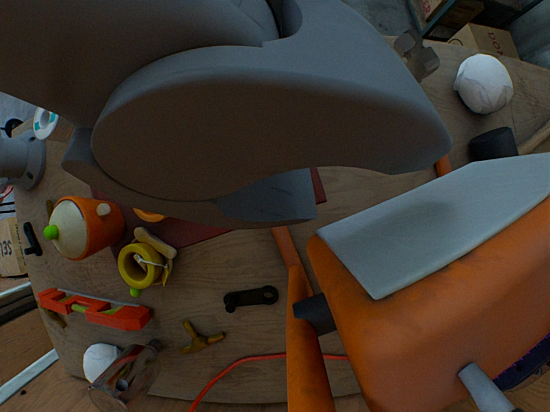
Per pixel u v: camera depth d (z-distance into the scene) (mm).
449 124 219
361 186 230
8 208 1238
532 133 211
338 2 62
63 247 161
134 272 216
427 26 856
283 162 52
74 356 273
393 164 62
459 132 219
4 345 536
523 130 212
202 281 246
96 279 253
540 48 613
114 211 221
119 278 251
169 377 264
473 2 660
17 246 884
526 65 200
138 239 222
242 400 264
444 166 209
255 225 105
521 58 763
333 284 78
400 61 55
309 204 129
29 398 199
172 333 256
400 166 66
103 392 141
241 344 253
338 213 234
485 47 636
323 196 231
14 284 776
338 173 230
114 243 244
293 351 75
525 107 208
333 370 253
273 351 253
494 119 214
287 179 119
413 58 170
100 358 220
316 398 51
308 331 85
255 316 248
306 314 96
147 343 259
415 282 52
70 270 255
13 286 746
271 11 58
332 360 252
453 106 216
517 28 689
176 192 62
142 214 196
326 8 52
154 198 65
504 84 155
